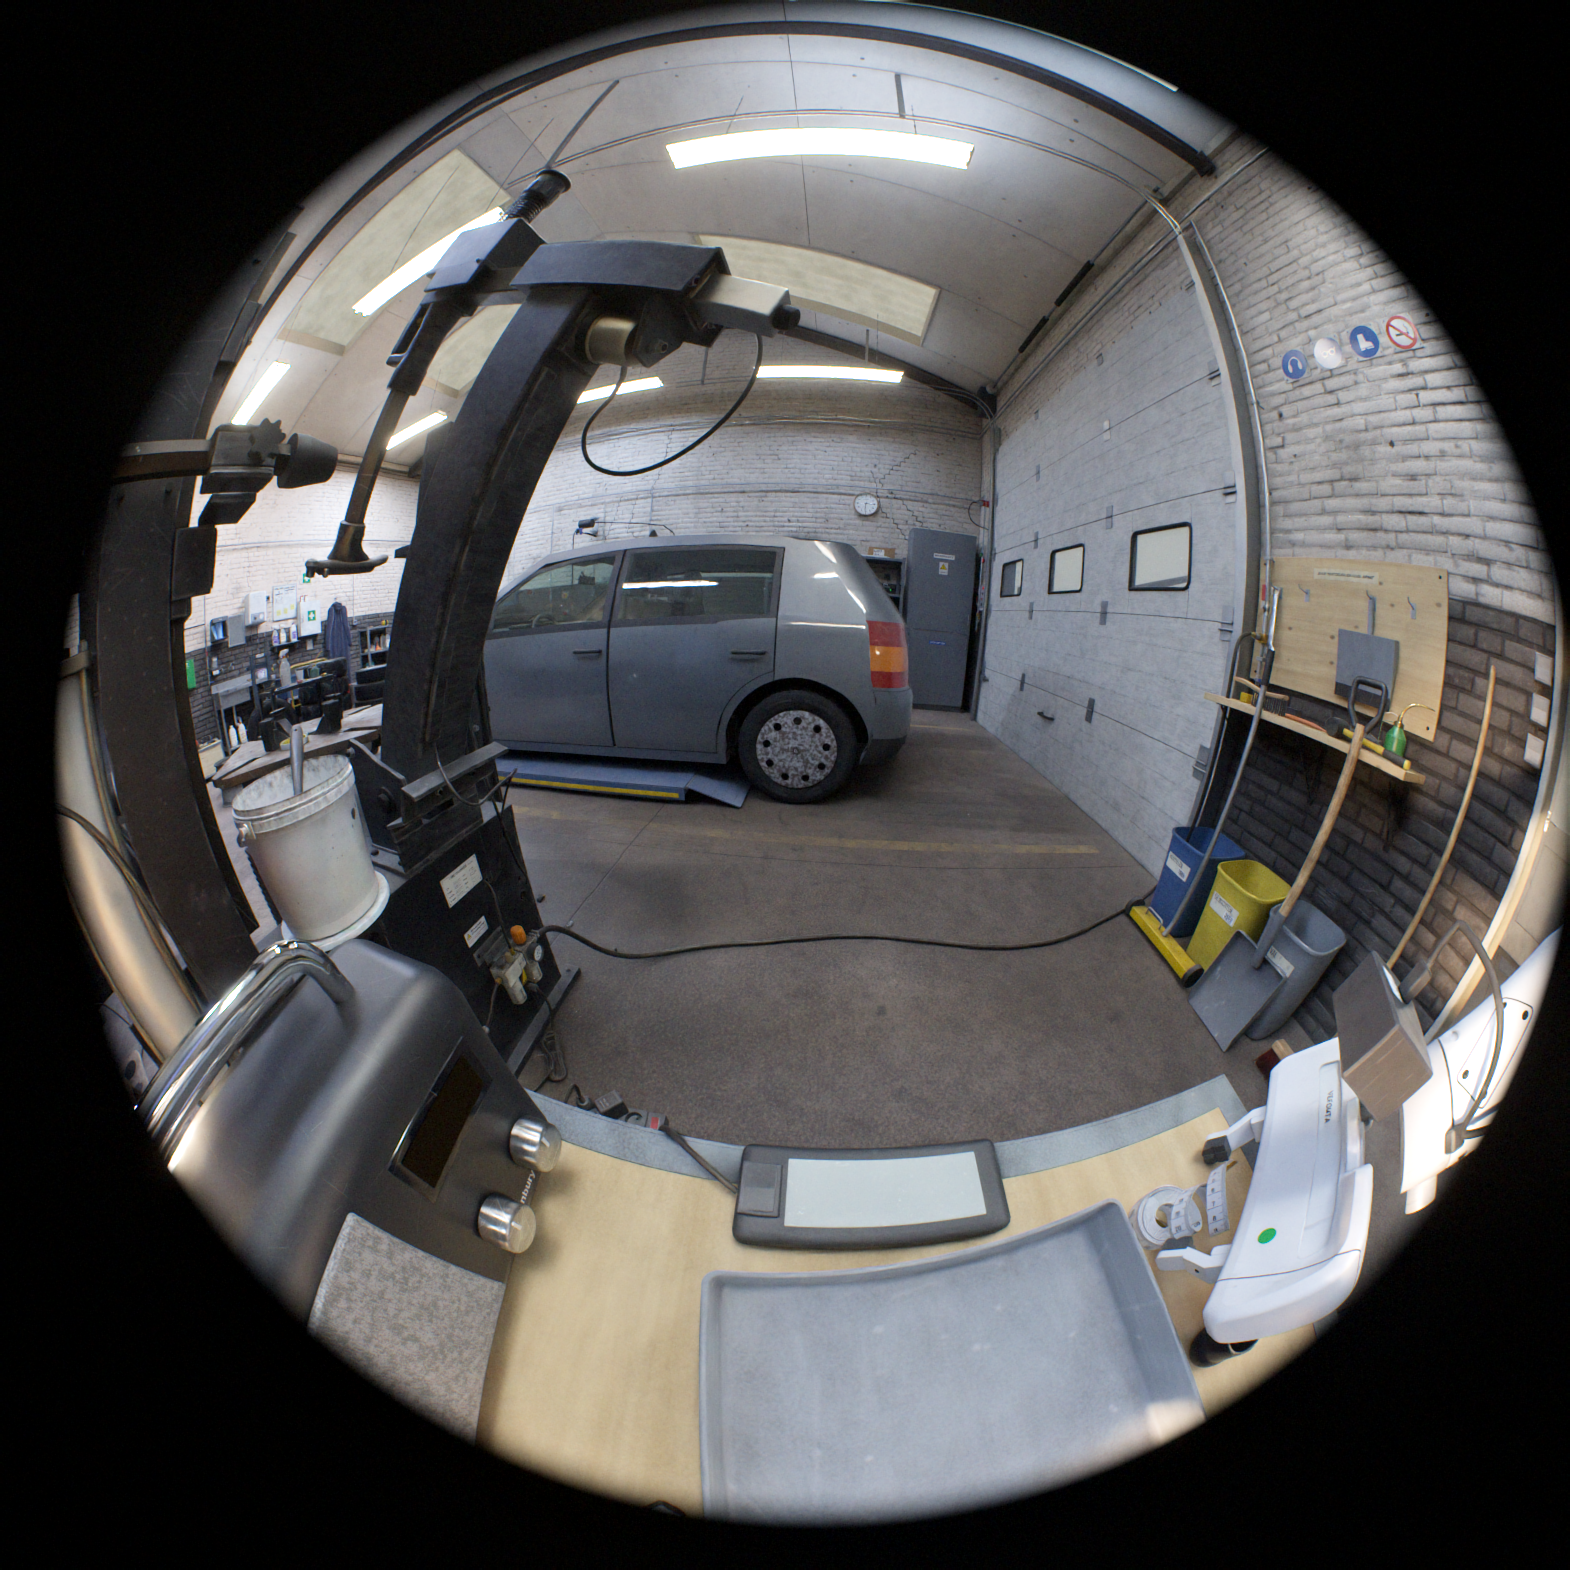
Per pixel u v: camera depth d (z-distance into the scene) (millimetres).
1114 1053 842
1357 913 567
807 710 2181
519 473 443
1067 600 2624
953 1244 125
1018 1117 721
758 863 1777
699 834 1973
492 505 422
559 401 416
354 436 2428
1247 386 719
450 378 2915
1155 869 1668
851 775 2830
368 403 2141
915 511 4579
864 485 4503
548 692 2154
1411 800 409
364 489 409
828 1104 793
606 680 2131
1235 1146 111
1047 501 2752
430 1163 65
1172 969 1101
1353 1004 66
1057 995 1085
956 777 2898
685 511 4655
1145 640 1811
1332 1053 90
